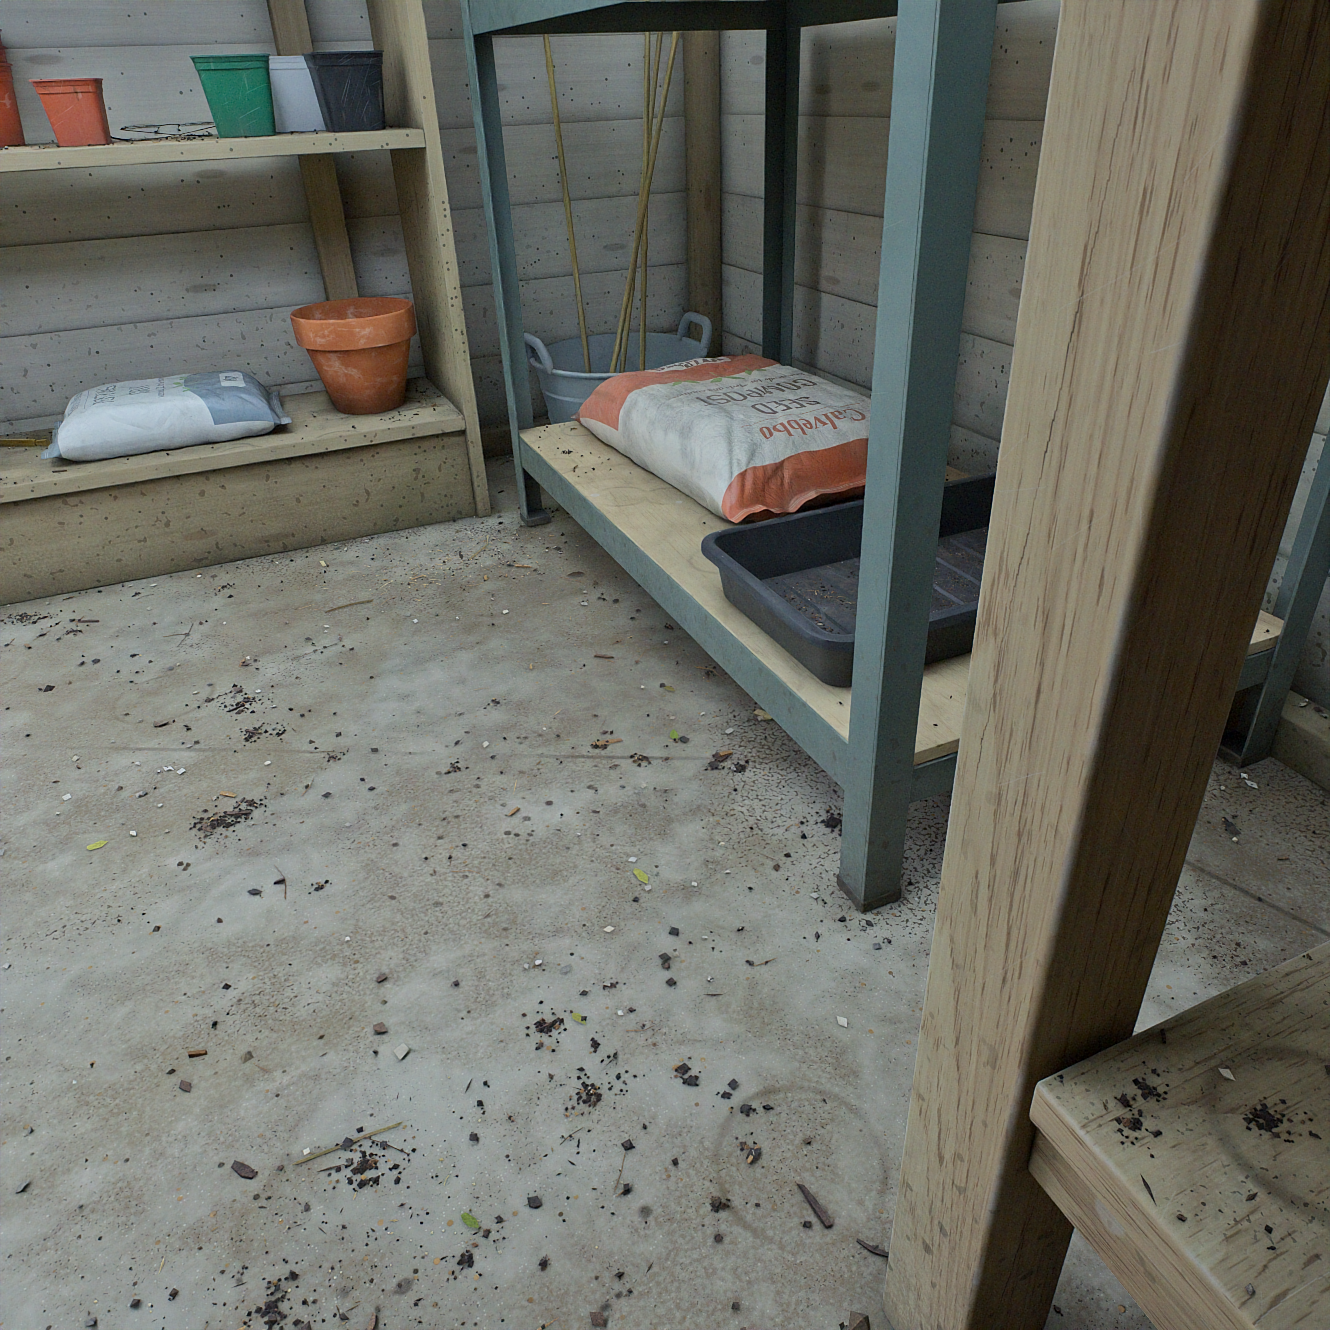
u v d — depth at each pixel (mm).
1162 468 233
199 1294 531
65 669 1127
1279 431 244
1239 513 252
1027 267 254
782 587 936
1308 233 218
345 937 753
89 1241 558
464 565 1335
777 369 1267
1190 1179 306
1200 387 226
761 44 1466
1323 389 244
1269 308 223
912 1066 638
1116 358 236
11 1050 673
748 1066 642
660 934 744
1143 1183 304
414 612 1220
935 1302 450
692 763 929
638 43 1563
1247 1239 290
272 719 1021
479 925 759
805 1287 524
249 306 1507
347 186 1488
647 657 1104
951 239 521
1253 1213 296
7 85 1174
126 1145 609
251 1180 586
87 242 1385
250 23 1353
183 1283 537
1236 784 874
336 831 862
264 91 1179
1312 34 194
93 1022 691
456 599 1247
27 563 1266
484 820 868
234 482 1325
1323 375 242
